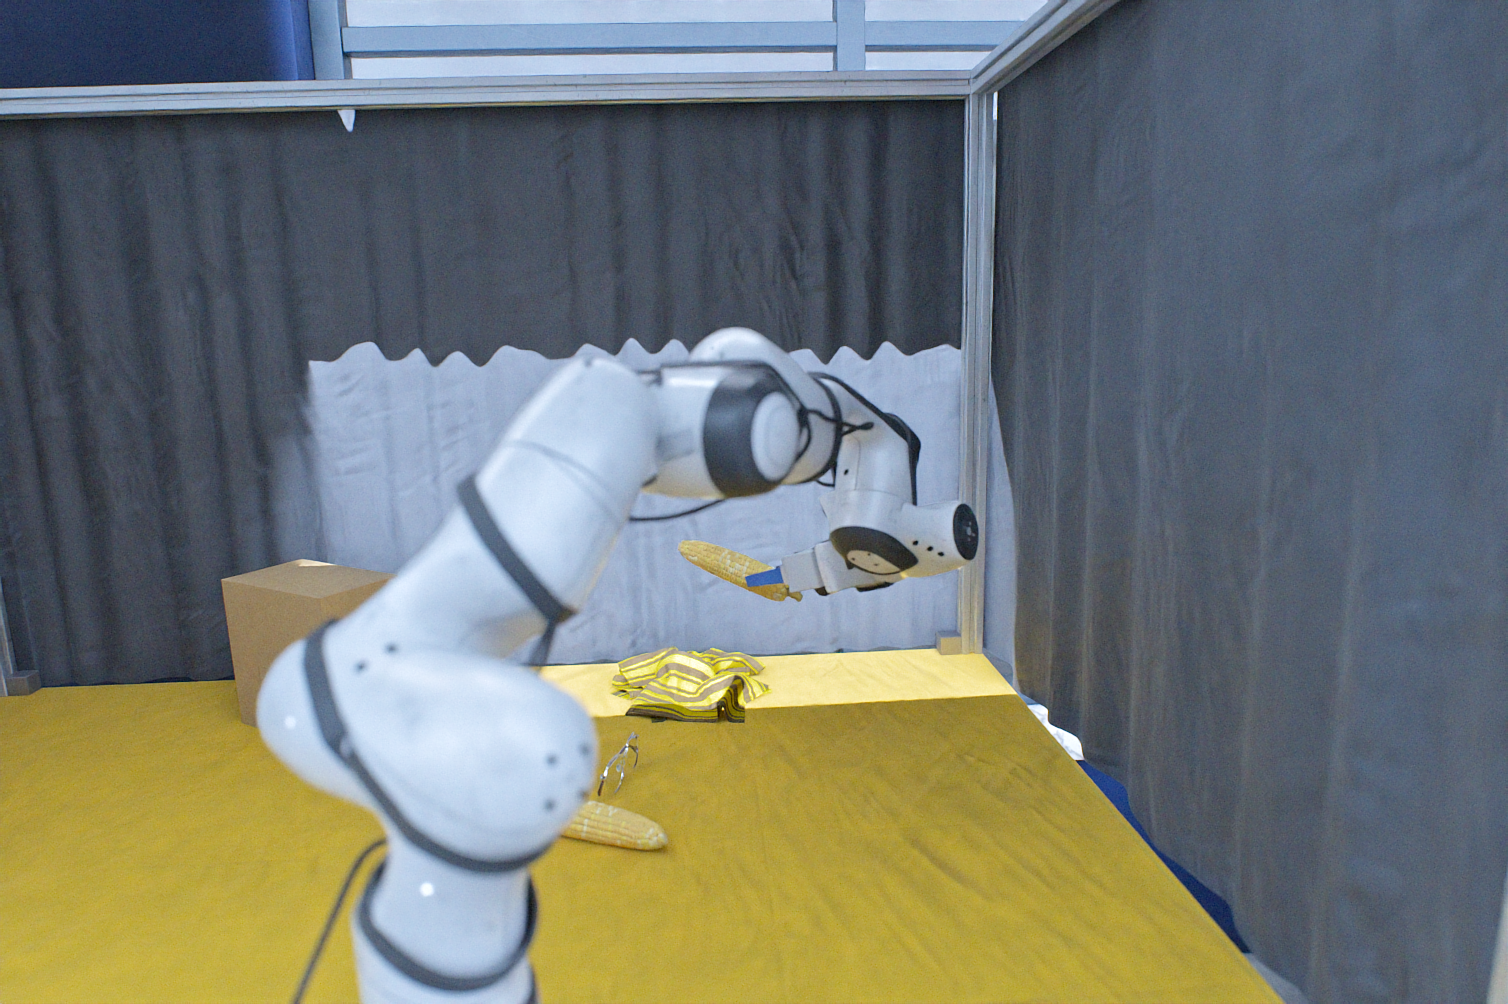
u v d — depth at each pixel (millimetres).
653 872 1117
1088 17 1194
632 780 1343
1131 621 1238
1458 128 657
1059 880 1078
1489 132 635
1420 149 683
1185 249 1035
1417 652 717
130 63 1642
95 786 1359
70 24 1623
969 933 990
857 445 1131
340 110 1611
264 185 1630
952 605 1843
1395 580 729
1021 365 1564
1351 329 783
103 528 1705
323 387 1687
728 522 1787
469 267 1660
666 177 1666
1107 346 1248
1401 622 727
